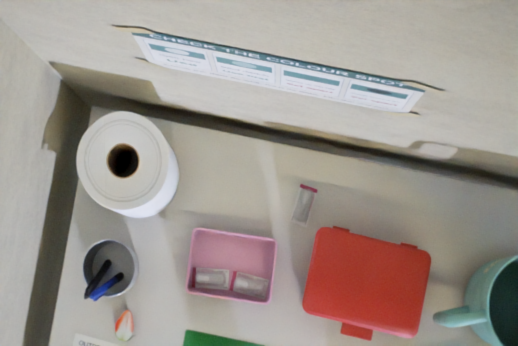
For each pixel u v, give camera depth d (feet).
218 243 5.716
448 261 5.720
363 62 3.710
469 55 3.300
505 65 3.335
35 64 4.972
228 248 5.715
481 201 5.740
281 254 5.722
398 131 5.076
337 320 5.456
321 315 5.454
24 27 4.352
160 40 4.016
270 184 5.746
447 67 3.525
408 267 5.463
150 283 5.713
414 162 6.080
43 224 5.778
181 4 3.399
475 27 2.965
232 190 5.744
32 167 5.275
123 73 5.014
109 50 4.483
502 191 5.744
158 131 5.039
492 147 4.984
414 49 3.368
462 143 5.046
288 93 4.644
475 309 5.345
